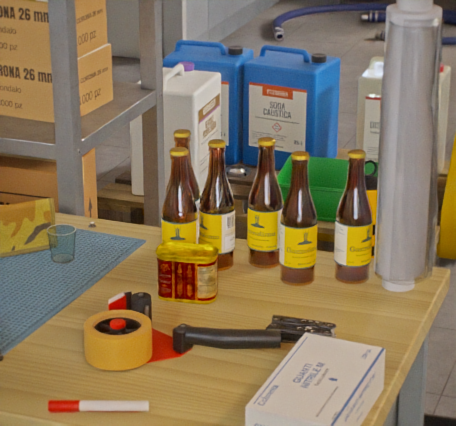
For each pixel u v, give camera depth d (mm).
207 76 4553
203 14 6882
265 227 2231
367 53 6919
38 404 1835
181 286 2125
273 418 1689
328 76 4719
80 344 2002
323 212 4331
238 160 4863
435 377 3659
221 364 1943
